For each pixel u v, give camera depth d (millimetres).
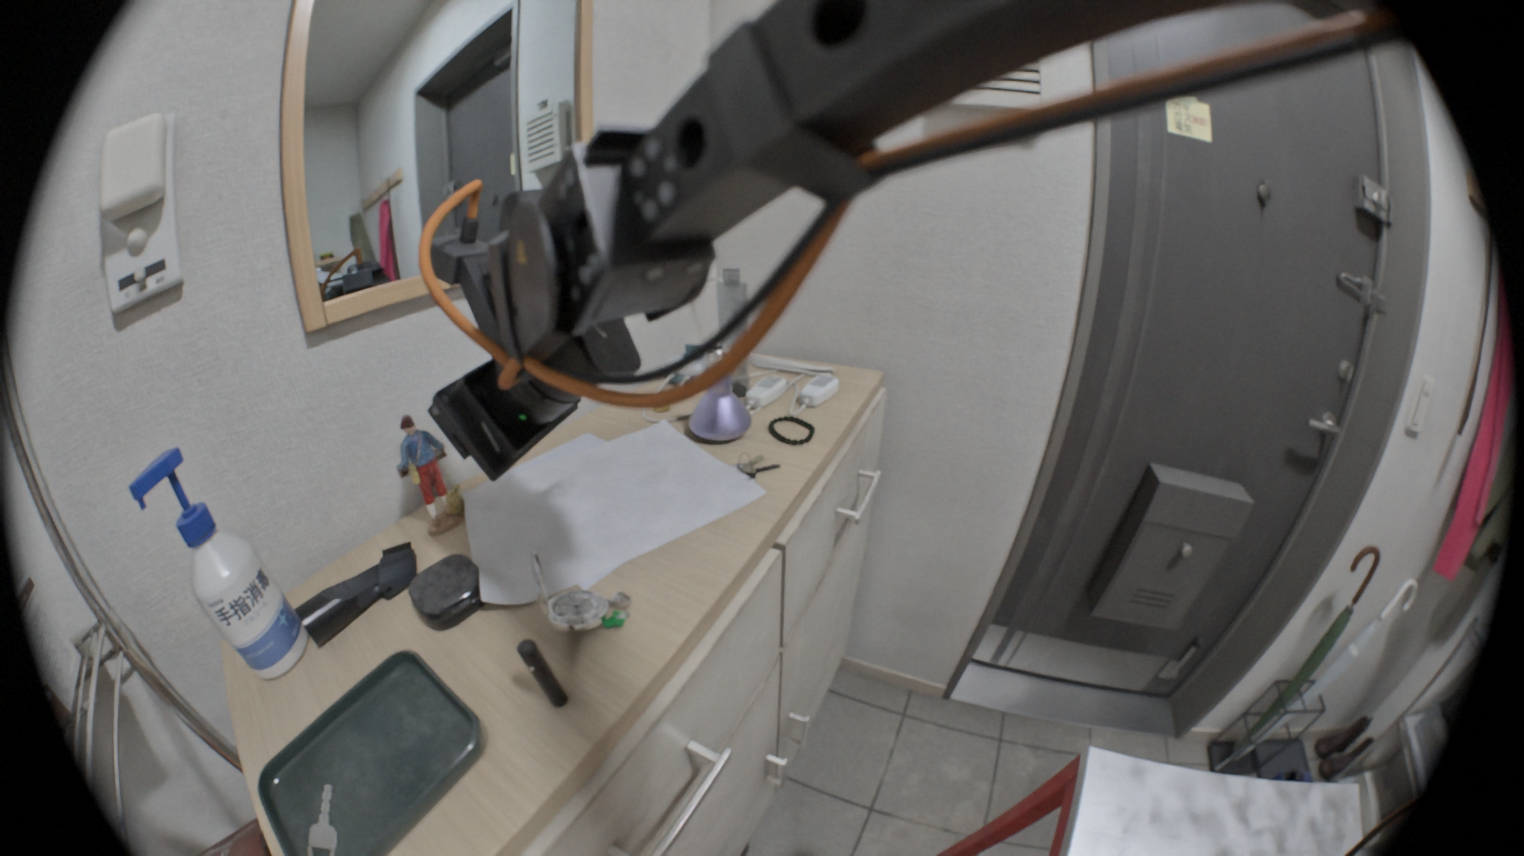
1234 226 438
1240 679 541
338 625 218
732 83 83
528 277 152
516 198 202
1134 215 552
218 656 159
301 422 263
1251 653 531
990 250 604
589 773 189
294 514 260
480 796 150
